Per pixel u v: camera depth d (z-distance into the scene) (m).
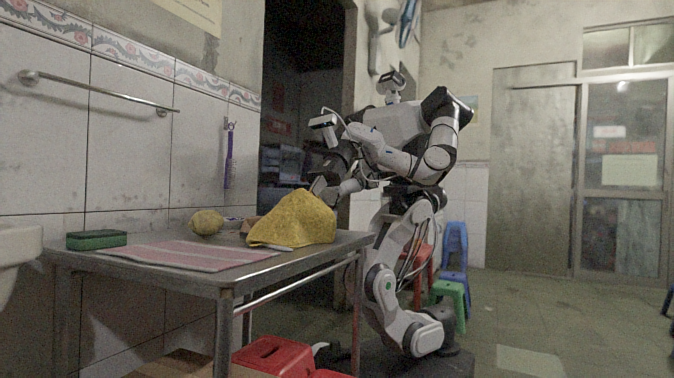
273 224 0.873
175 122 1.114
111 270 0.636
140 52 0.993
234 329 1.415
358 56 2.547
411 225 1.342
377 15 2.904
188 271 0.572
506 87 4.121
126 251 0.686
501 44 4.111
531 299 2.987
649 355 1.998
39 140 0.784
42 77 0.730
